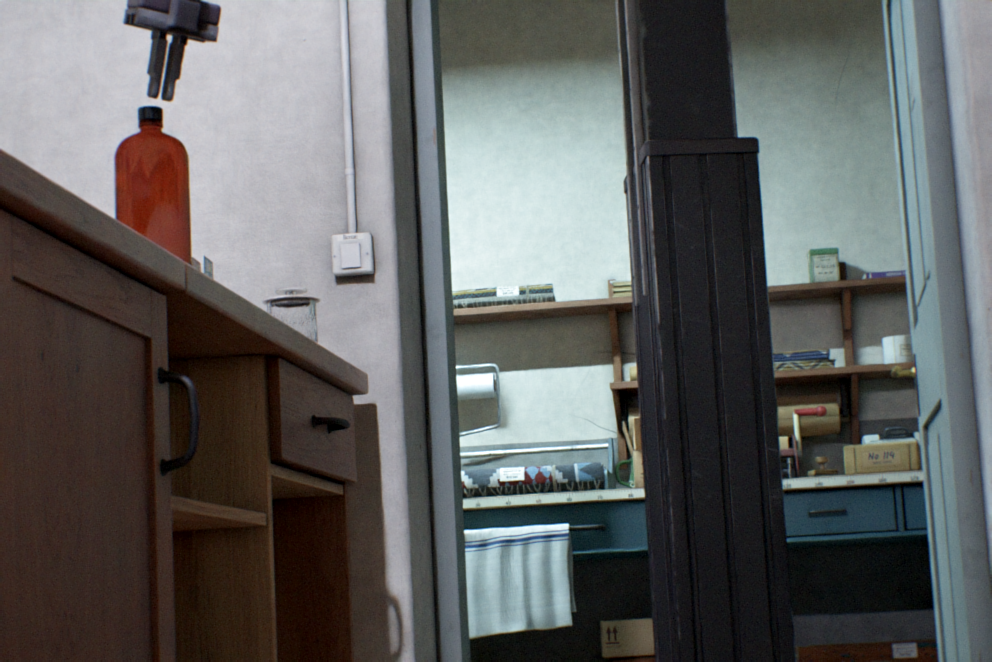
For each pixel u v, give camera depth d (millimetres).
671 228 1763
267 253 3428
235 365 2750
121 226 1996
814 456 6553
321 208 3426
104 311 1996
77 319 1933
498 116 6882
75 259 1918
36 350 1813
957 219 3504
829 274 6478
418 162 3662
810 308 6626
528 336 6749
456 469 3611
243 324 2483
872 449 5848
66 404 1884
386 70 3454
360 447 3353
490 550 5843
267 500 2714
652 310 1774
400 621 3298
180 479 2736
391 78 3475
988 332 3238
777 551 1718
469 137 6886
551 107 6859
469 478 6018
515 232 6812
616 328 6611
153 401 2144
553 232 6792
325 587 3232
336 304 3397
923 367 4297
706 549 1714
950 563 4018
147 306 2146
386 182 3418
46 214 1785
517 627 5788
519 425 6708
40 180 1766
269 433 2748
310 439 2925
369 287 3393
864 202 6654
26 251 1784
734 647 1707
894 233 6624
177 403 2753
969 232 3359
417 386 3521
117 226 1983
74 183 3497
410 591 3313
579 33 6885
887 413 6538
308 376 2942
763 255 1760
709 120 1791
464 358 6770
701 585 1708
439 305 3615
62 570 1840
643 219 1796
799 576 6500
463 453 6621
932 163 3525
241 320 2466
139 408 2115
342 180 3428
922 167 3604
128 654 2018
